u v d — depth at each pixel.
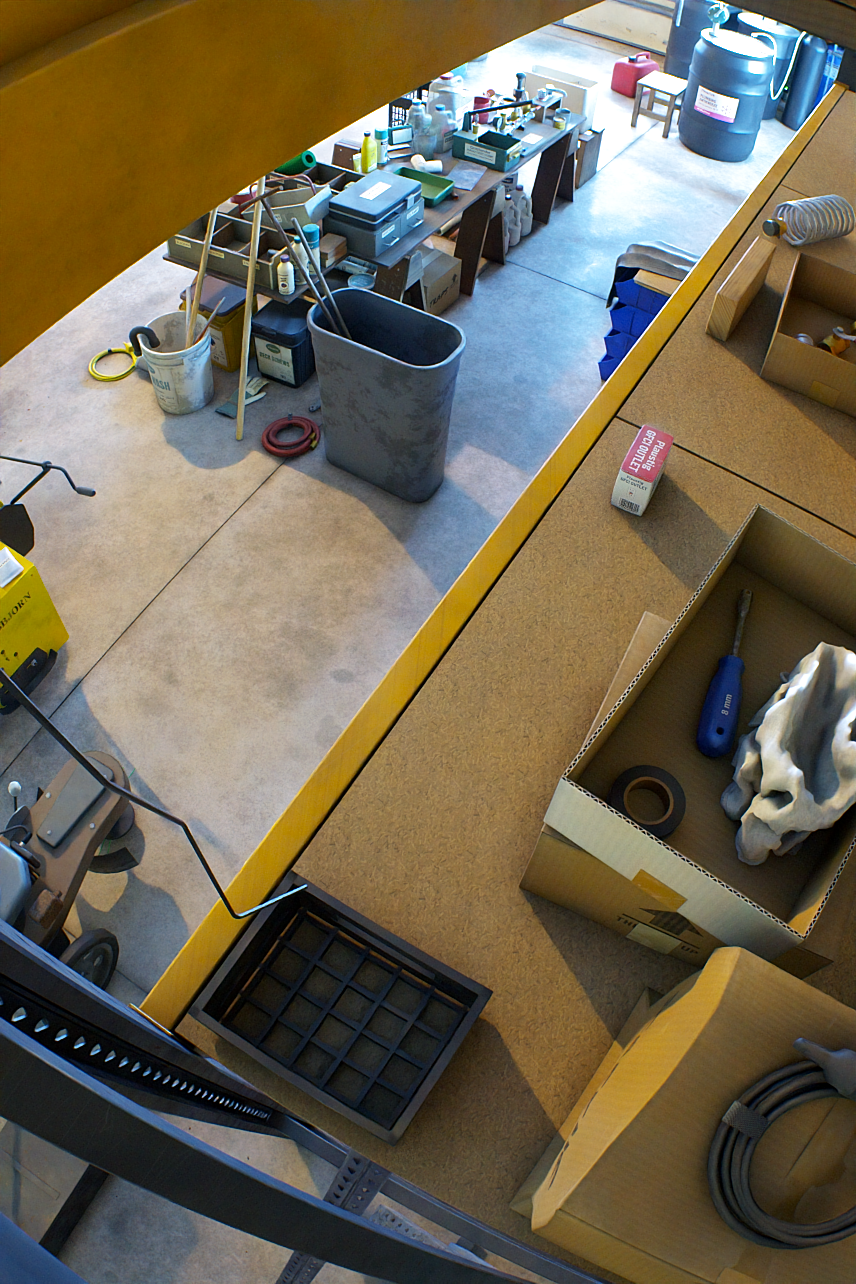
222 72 0.278
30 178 0.233
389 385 3.101
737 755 0.812
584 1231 0.595
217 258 3.417
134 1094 0.699
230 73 0.282
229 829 2.827
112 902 2.661
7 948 0.410
